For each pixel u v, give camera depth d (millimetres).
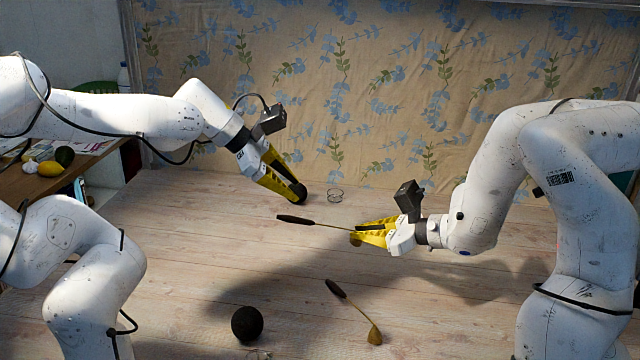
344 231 1376
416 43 1367
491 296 1152
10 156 1711
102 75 2236
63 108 749
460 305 1119
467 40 1343
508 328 1059
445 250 1313
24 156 1696
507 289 1178
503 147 671
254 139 966
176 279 1159
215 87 1519
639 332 1064
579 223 526
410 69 1404
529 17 1292
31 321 1018
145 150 1632
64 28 2159
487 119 1440
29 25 2184
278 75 1470
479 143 1479
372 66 1416
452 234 843
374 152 1545
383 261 1258
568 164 513
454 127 1467
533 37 1314
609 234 515
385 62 1405
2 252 627
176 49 1478
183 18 1430
